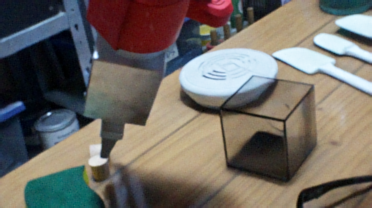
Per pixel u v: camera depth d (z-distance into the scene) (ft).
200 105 2.432
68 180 1.931
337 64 2.584
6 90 5.175
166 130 2.290
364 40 2.769
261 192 1.855
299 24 3.068
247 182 1.913
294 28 3.029
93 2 1.386
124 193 1.959
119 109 1.620
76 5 4.195
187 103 2.465
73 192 1.868
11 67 5.296
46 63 5.665
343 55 2.657
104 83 1.521
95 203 1.794
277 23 3.126
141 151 2.179
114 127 1.684
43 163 2.206
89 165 2.146
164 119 2.371
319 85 2.435
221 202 1.840
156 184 1.978
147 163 2.101
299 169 1.934
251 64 2.443
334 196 1.785
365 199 1.752
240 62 2.470
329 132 2.106
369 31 2.740
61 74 5.599
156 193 1.933
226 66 2.452
